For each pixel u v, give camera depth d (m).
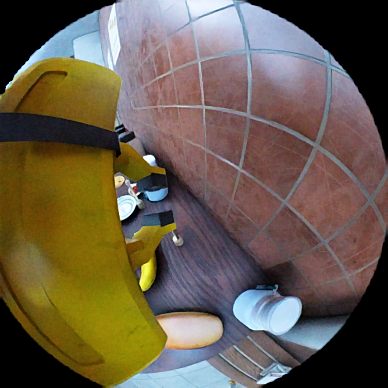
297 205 0.088
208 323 0.114
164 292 0.192
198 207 0.328
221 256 0.232
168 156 0.374
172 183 0.407
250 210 0.166
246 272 0.196
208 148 0.185
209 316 0.129
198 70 0.095
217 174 0.201
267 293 0.108
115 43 0.150
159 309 0.166
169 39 0.068
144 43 0.098
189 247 0.257
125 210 0.342
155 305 0.172
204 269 0.218
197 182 0.287
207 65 0.081
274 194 0.114
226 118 0.119
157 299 0.182
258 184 0.131
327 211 0.053
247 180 0.145
